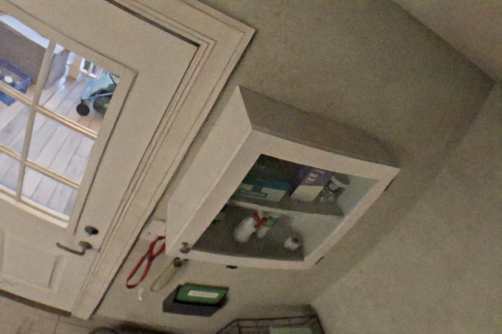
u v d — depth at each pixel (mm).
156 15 696
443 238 909
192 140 773
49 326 703
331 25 829
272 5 776
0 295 689
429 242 952
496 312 507
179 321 1004
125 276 852
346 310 1005
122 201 780
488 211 815
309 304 1205
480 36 603
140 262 783
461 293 662
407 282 888
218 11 724
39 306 765
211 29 732
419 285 832
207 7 714
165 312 875
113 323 902
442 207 1019
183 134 766
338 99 886
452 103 1053
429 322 665
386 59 904
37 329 655
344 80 877
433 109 1024
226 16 730
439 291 740
